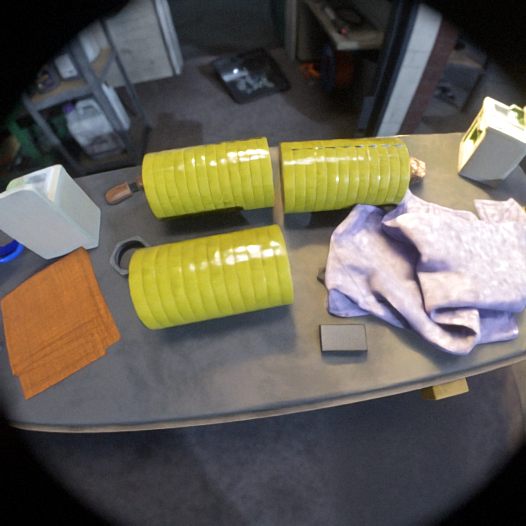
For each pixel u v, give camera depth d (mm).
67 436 884
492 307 258
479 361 282
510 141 312
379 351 291
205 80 1760
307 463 853
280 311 312
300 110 1586
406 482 811
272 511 791
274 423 909
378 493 802
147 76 1780
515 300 261
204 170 296
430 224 288
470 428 870
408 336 296
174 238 357
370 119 1346
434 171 397
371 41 1056
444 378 303
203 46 1990
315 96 1646
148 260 246
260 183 306
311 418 913
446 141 426
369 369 283
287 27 1722
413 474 821
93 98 1188
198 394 277
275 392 276
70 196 307
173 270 240
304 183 298
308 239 351
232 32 2087
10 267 345
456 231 292
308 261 338
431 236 282
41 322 306
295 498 807
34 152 1145
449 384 316
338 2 1281
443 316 267
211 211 331
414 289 297
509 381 928
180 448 877
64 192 295
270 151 419
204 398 275
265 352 293
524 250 306
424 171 365
